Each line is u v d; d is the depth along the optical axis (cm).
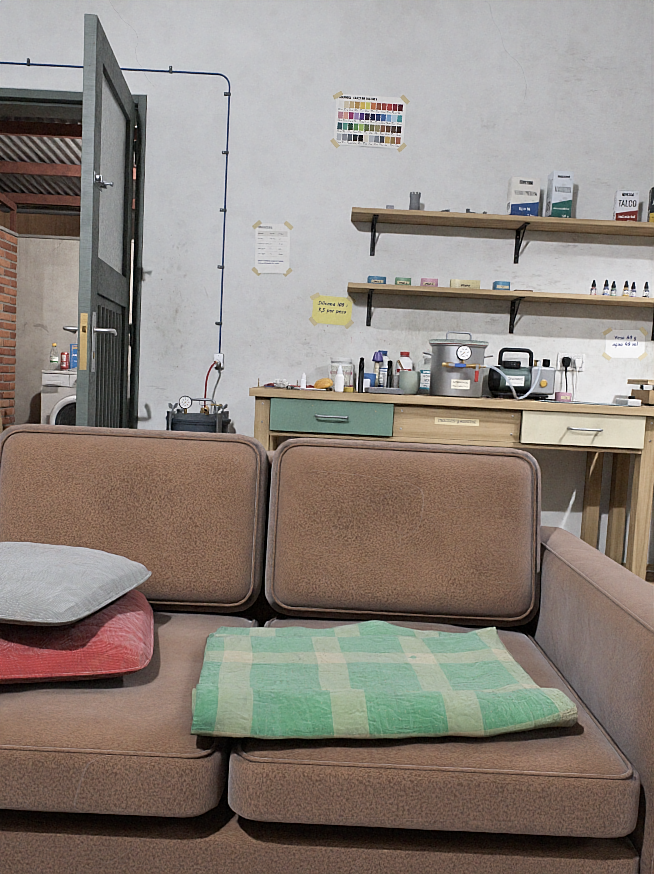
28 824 100.4
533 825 96.5
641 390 306.4
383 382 303.3
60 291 642.5
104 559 126.1
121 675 110.7
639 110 315.1
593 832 96.6
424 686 113.8
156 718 102.7
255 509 149.4
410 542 146.7
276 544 148.7
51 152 546.3
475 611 145.8
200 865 100.2
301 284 321.4
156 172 317.4
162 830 100.5
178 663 122.5
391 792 96.1
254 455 150.3
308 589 145.4
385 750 98.8
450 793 96.1
